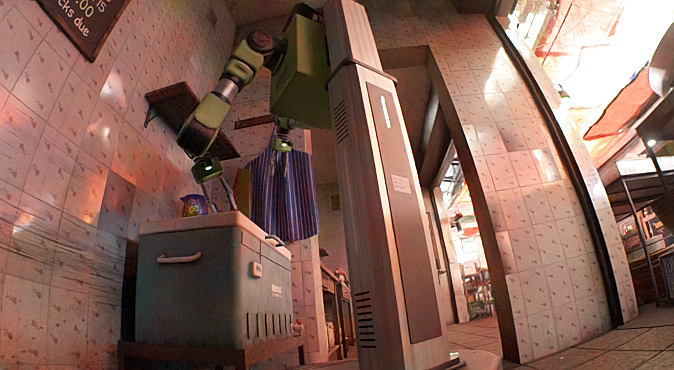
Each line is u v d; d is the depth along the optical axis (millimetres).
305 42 778
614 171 1366
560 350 1105
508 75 1802
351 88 618
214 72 1899
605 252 1231
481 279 4566
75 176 735
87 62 783
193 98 1198
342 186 573
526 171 1509
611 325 1086
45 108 614
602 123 3963
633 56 2402
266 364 1279
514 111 1678
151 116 1180
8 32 437
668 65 715
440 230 4975
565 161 1488
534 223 1386
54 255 612
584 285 1207
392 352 406
